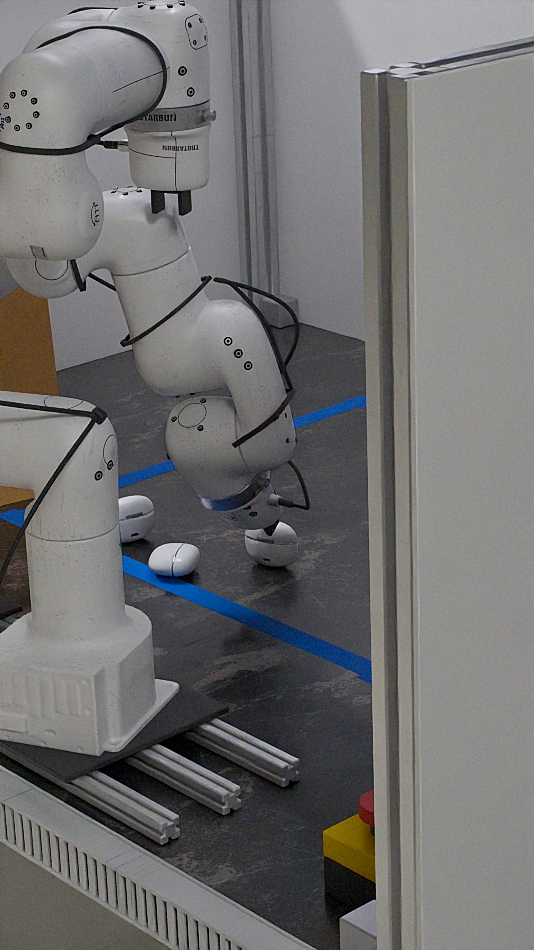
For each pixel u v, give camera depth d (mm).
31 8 2686
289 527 2197
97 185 1711
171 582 2189
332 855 1610
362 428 2605
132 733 1817
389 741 1437
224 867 1670
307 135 2910
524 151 1335
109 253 1968
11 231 1692
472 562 1400
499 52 1343
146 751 1809
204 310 2006
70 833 1732
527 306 1374
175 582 2188
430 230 1296
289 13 2873
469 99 1290
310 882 1645
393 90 1268
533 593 1452
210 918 1608
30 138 1659
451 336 1332
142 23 1844
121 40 1752
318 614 2104
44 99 1651
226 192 2979
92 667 1778
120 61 1732
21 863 2607
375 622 1411
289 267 3011
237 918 1607
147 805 1725
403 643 1396
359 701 1927
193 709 1865
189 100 1865
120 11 1872
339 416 2648
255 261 3000
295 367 2836
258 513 2125
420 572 1368
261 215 2980
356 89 2816
